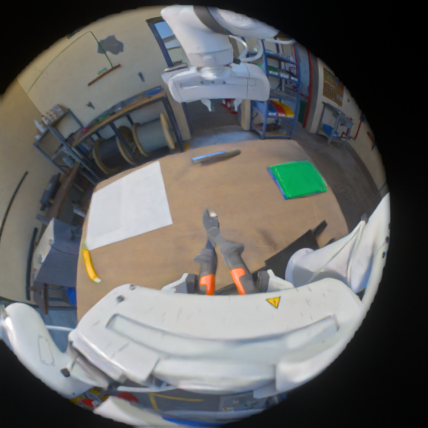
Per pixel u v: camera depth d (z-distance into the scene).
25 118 0.476
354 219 0.498
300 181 0.289
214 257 0.138
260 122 1.446
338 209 0.205
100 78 0.748
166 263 0.333
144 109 1.335
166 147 1.904
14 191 0.631
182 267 0.317
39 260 0.473
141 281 0.329
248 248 0.288
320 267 0.095
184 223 0.370
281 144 0.393
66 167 1.511
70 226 0.731
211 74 0.120
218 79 0.122
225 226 0.331
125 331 0.054
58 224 0.610
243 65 0.089
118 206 0.483
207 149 0.483
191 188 0.416
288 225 0.272
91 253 0.425
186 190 0.418
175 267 0.322
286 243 0.256
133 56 0.586
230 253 0.127
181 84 0.158
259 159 0.391
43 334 0.053
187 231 0.356
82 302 0.342
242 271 0.111
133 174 0.545
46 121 0.686
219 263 0.295
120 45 0.373
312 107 0.786
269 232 0.285
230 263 0.122
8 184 0.525
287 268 0.207
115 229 0.436
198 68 0.127
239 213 0.333
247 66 0.086
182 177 0.449
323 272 0.096
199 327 0.053
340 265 0.062
